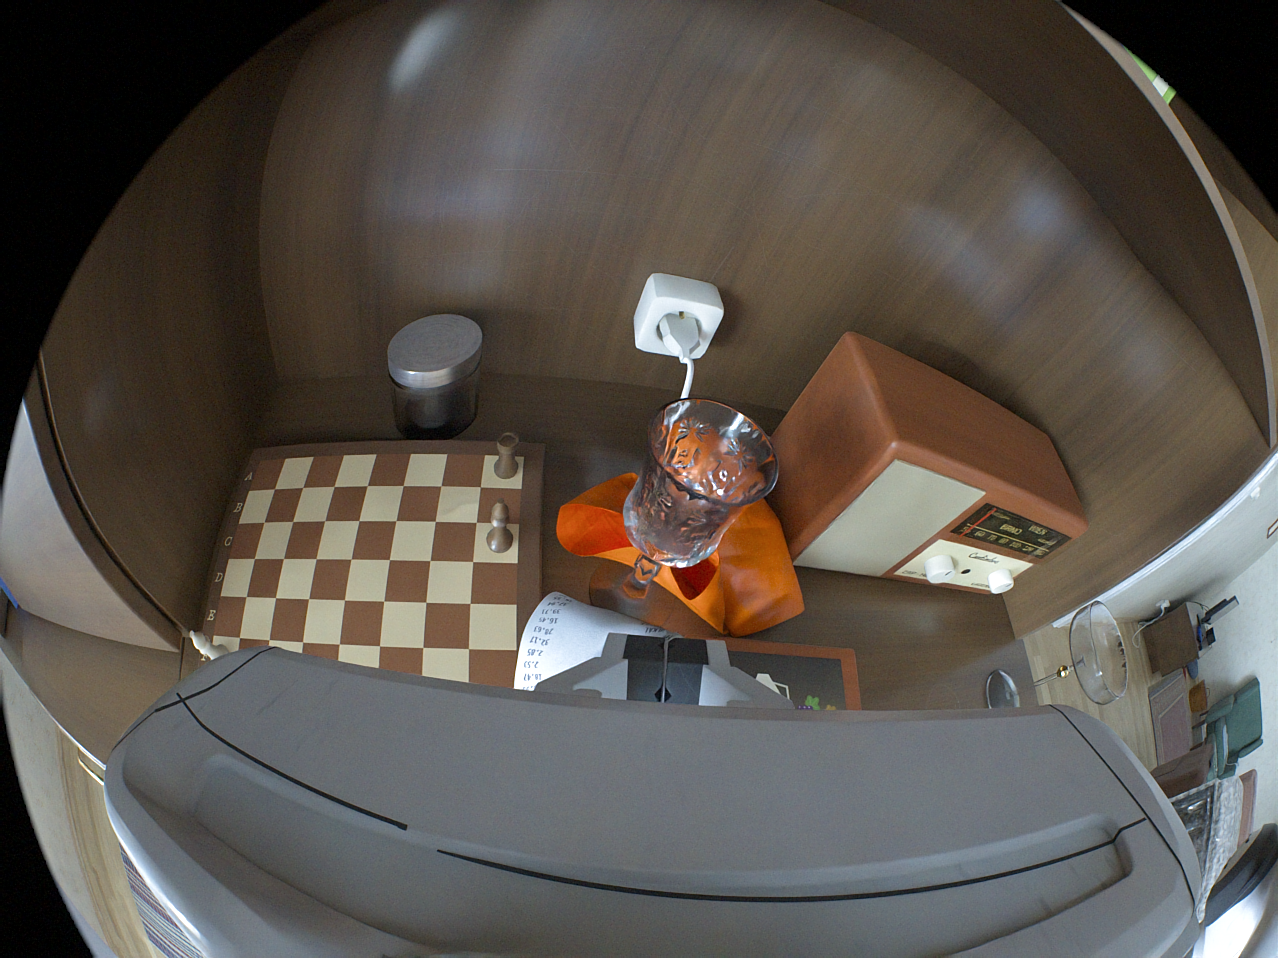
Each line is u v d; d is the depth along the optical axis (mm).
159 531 172
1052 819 54
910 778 66
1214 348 182
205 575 256
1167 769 1524
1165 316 250
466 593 334
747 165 270
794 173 276
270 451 309
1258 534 1295
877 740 75
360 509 326
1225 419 208
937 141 219
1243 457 192
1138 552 367
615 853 51
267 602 269
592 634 151
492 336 400
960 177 251
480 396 427
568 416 450
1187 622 2015
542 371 456
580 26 115
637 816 57
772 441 463
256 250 185
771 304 413
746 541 391
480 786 57
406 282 312
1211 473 249
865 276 380
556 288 366
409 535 334
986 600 553
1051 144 151
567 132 221
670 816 57
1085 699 1805
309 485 315
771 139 244
